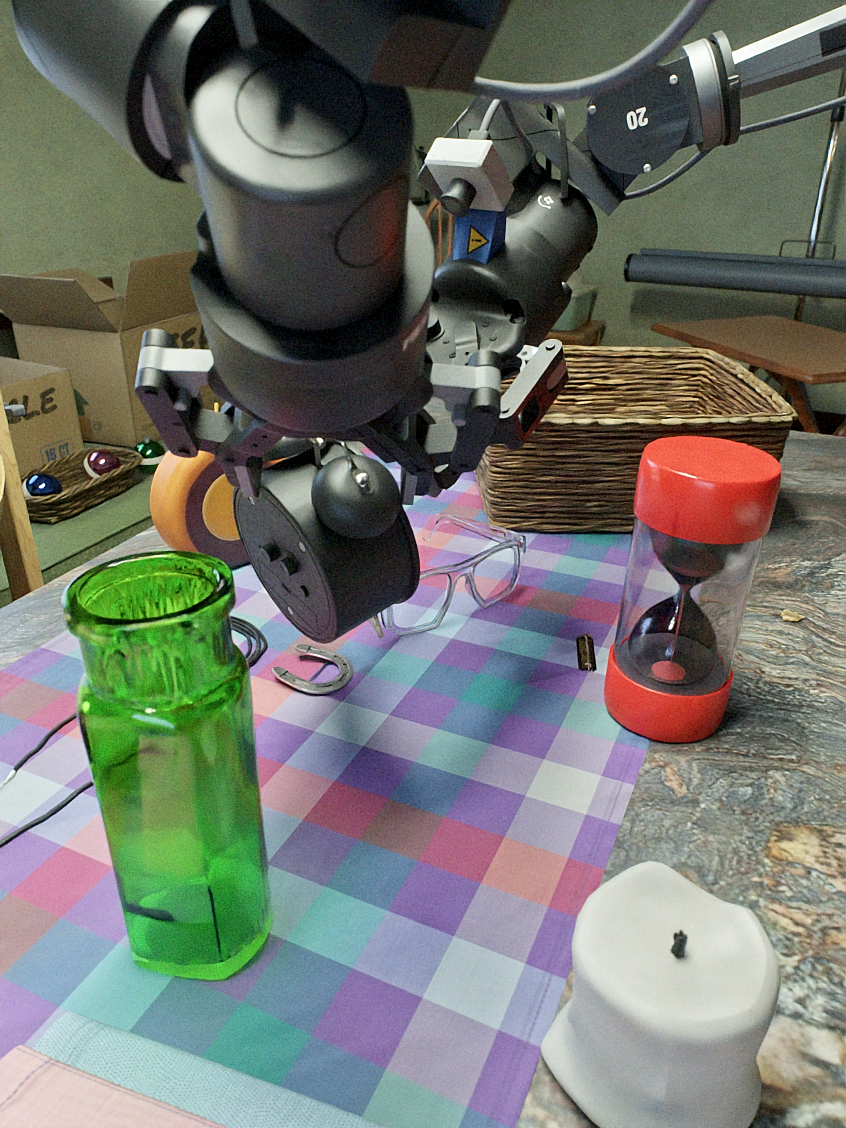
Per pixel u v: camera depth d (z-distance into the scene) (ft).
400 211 0.726
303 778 1.575
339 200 0.653
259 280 0.747
